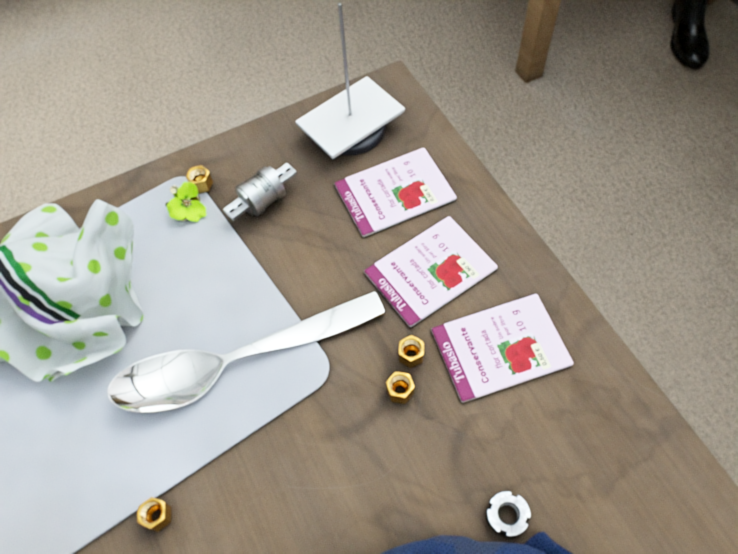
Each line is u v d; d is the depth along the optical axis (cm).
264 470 44.0
